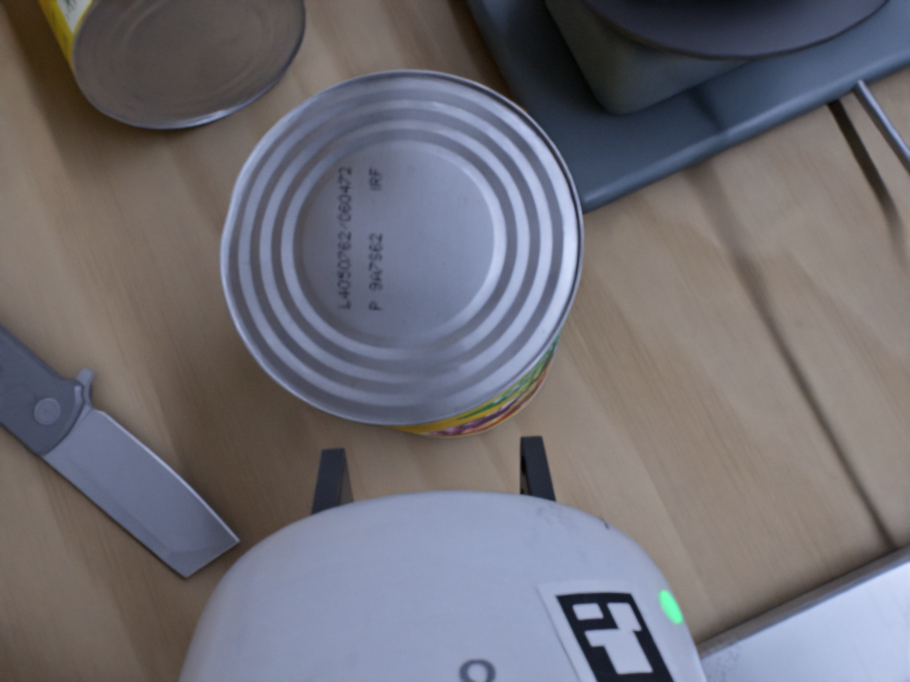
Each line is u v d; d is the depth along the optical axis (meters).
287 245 0.148
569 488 0.234
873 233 0.238
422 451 0.240
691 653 0.094
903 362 0.231
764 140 0.247
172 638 0.237
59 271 0.261
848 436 0.229
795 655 0.209
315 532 0.099
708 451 0.232
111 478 0.241
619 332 0.240
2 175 0.269
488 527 0.096
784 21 0.184
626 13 0.188
